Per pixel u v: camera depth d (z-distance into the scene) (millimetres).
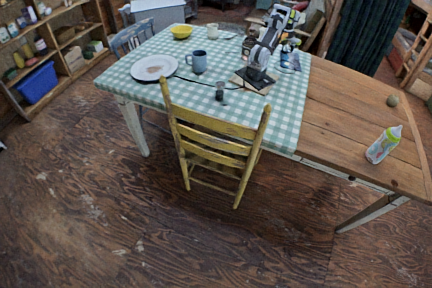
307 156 736
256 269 1087
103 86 979
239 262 1116
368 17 1381
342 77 1079
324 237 1197
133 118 1230
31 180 1364
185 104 869
